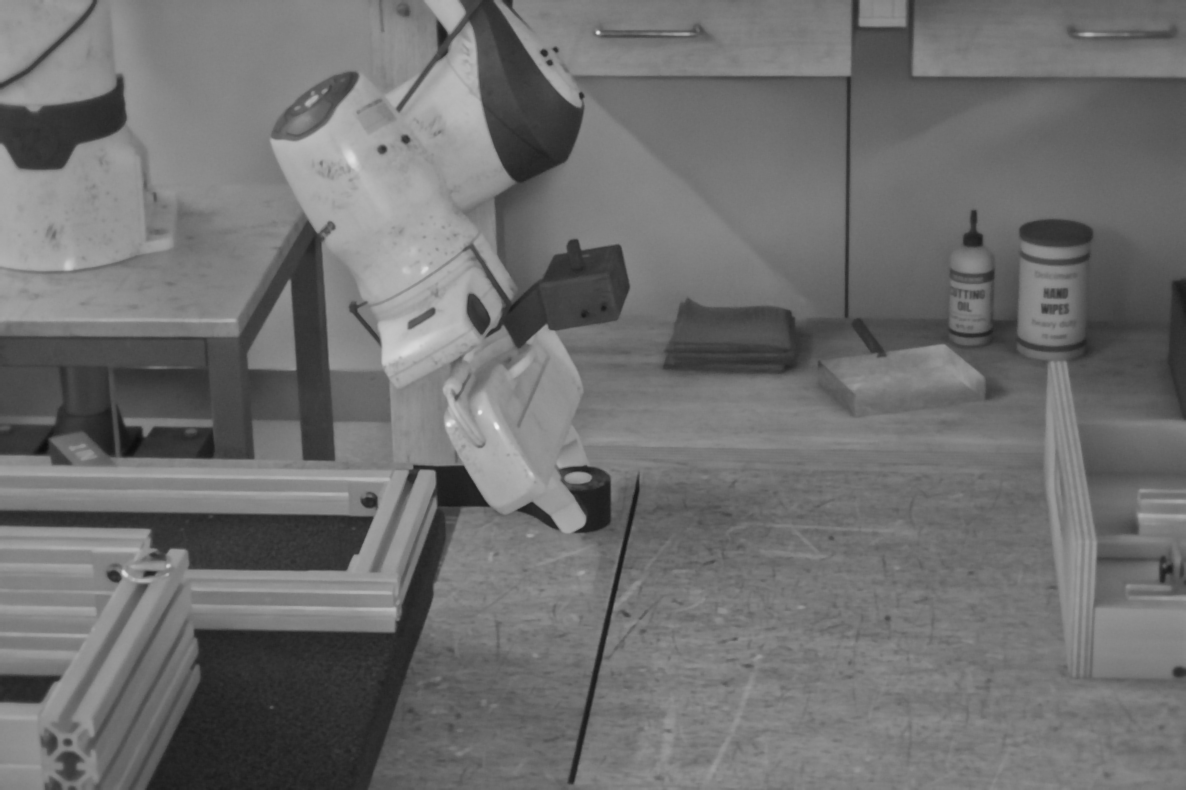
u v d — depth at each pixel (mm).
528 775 1487
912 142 4193
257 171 4321
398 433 3820
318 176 1706
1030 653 1610
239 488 1643
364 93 1713
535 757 1505
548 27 3587
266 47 4246
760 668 1600
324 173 1703
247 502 1646
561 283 1717
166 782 1341
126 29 4259
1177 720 1528
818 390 3979
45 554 1425
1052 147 4173
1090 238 4023
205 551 1600
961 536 1770
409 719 1551
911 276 4271
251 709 1411
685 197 4264
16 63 2244
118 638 1338
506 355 1779
